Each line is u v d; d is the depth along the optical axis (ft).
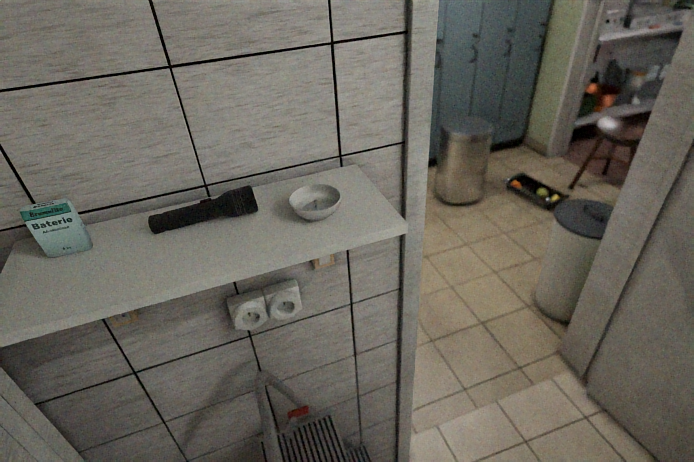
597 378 5.891
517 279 8.124
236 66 2.105
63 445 2.578
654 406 5.174
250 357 3.302
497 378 6.436
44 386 2.756
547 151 11.933
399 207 2.999
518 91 11.409
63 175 2.098
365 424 4.514
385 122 2.581
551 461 5.439
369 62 2.338
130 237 2.154
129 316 2.595
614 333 5.398
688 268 4.315
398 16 2.256
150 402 3.183
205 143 2.260
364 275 3.253
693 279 4.302
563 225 6.322
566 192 10.482
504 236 9.211
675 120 4.185
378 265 3.248
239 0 1.956
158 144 2.177
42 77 1.851
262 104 2.254
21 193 2.075
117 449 3.336
